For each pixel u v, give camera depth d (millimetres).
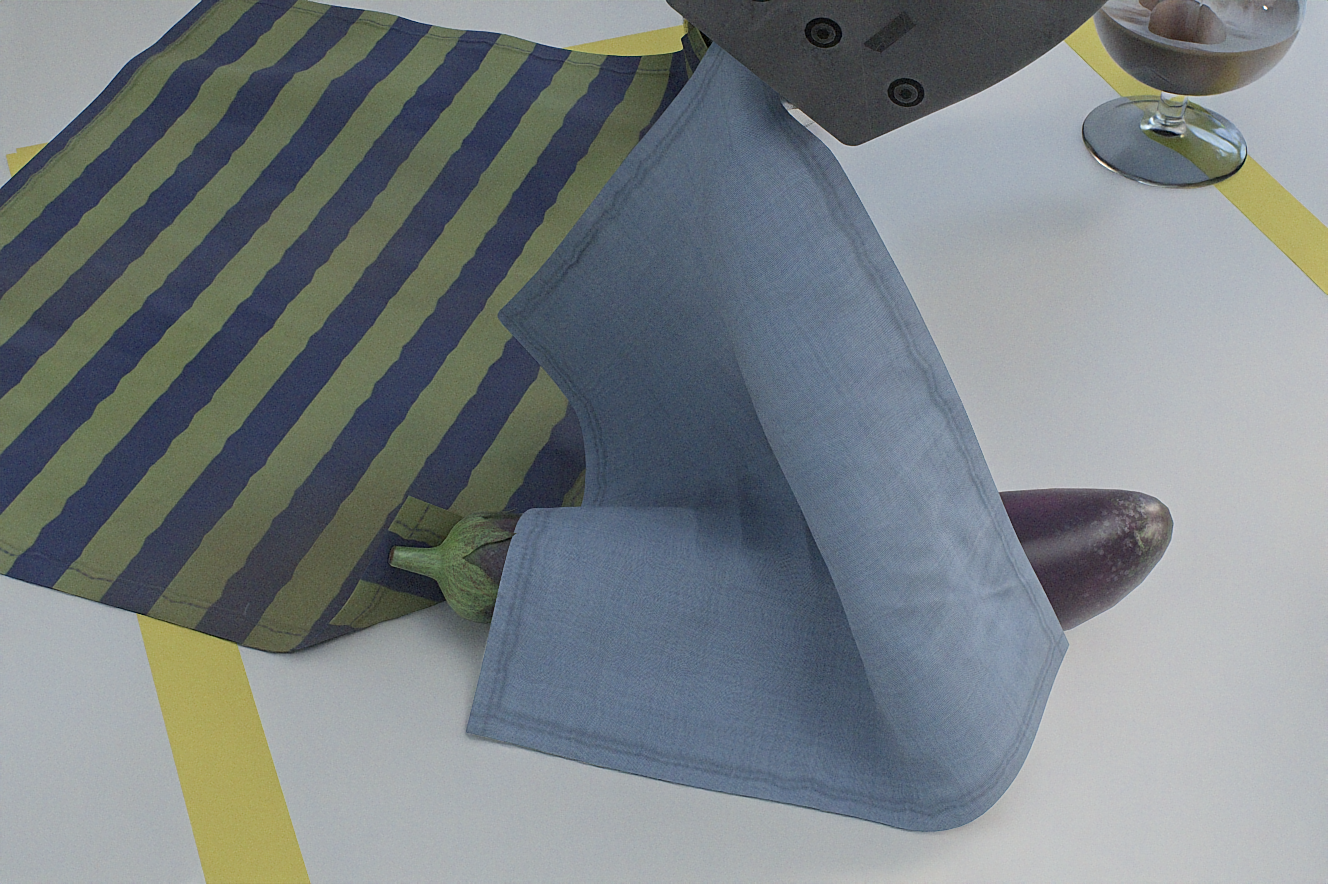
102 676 538
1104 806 511
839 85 416
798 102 422
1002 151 747
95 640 548
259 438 612
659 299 548
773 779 513
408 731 525
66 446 607
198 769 514
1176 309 673
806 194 445
